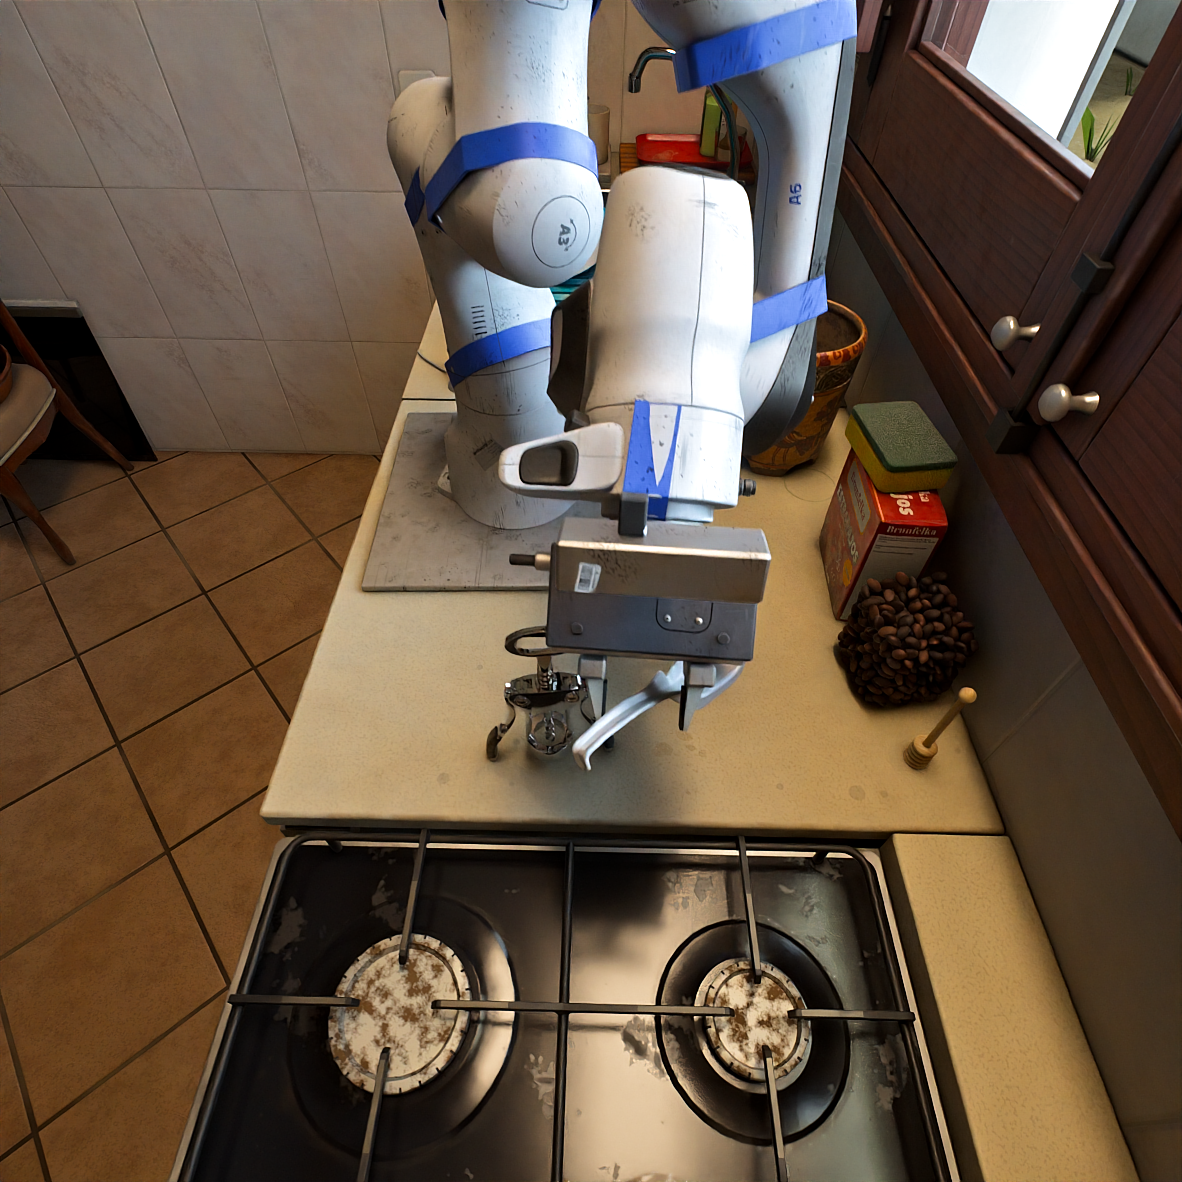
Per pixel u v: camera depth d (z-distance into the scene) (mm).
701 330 339
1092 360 445
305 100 1546
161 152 1632
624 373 349
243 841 1458
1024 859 541
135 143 1619
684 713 388
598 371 367
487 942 525
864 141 843
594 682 382
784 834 571
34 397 1825
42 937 1333
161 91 1539
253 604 1880
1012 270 534
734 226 343
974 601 620
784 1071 458
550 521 781
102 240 1790
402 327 1957
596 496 361
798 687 649
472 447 721
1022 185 523
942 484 616
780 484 839
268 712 1661
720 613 364
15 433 1752
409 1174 438
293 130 1591
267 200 1708
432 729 617
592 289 393
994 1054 461
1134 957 430
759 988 494
